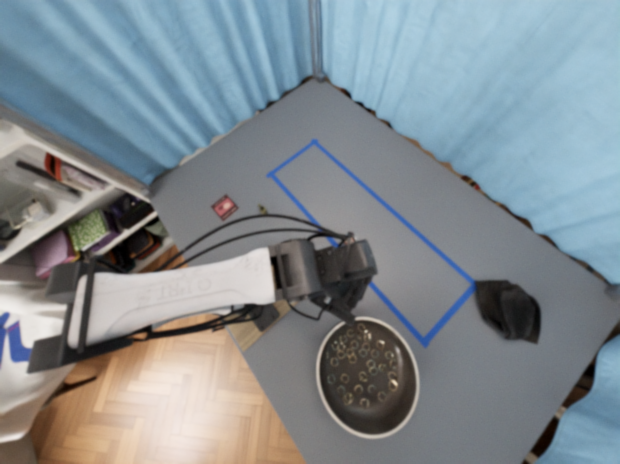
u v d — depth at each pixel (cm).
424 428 47.0
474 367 50.3
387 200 67.7
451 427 46.7
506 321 50.5
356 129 79.1
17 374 100.0
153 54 53.7
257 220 68.3
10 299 96.2
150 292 19.3
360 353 52.3
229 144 80.8
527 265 57.7
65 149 51.6
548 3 34.8
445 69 52.8
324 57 83.8
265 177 74.1
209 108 71.4
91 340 17.2
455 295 56.2
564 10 33.6
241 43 63.7
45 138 48.0
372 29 60.9
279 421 120.8
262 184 73.2
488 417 46.9
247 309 42.9
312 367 52.6
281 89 86.5
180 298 19.7
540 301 54.3
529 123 47.4
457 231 62.4
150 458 118.9
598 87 36.8
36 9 38.5
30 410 101.4
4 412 92.7
